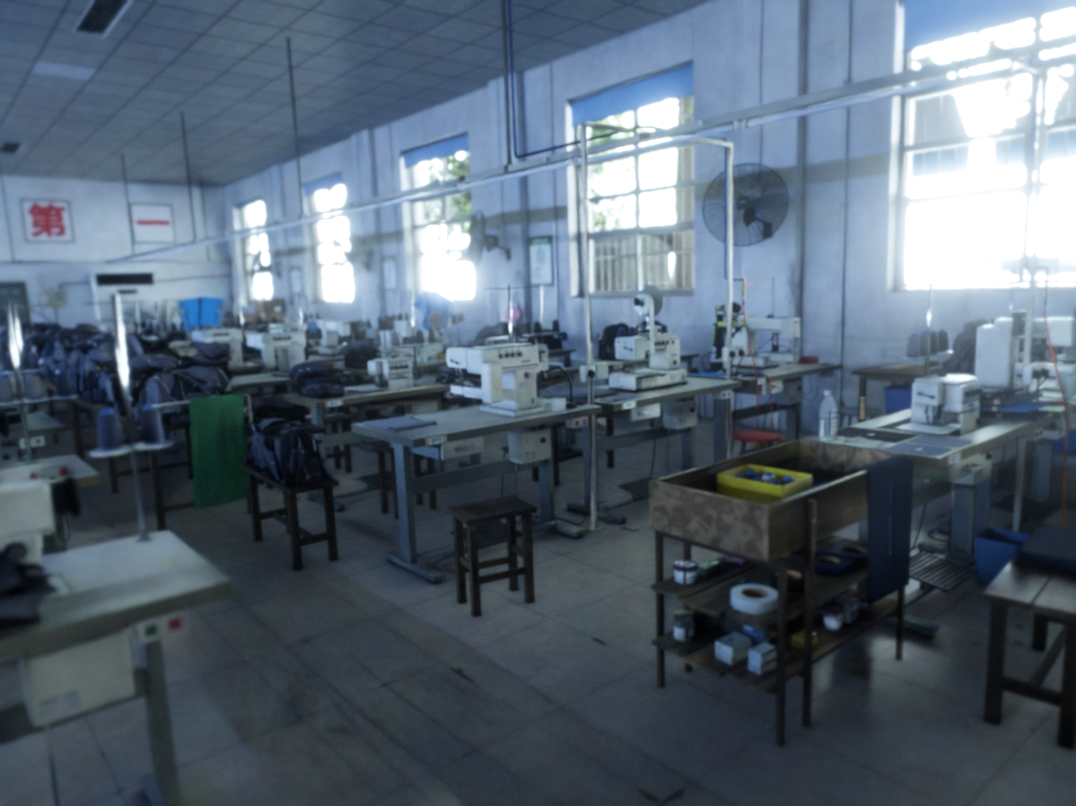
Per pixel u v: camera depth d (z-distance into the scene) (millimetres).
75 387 6227
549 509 4465
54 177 15862
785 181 6733
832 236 6591
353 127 12150
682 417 5023
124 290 16483
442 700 2666
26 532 1740
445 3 7049
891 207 6210
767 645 2415
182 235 17585
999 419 3442
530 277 9757
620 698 2636
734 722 2468
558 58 8867
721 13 7146
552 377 6305
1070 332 3948
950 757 2250
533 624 3240
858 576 2603
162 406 4565
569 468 5990
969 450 2927
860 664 2807
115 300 2043
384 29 7685
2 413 2984
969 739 2333
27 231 15675
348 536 4509
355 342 6842
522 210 9597
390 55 8534
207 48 8067
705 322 7747
